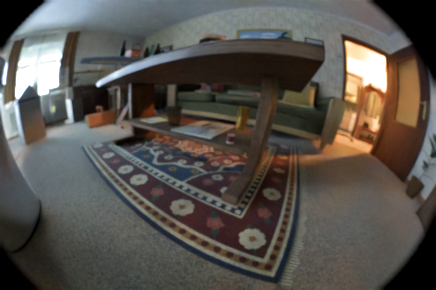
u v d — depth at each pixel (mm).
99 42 1538
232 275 183
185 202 416
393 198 261
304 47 130
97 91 2009
